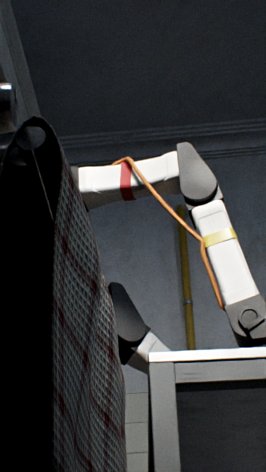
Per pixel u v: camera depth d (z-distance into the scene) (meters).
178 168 1.821
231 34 3.400
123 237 3.709
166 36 3.397
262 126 3.790
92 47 3.427
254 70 3.558
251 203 3.730
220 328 3.493
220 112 3.748
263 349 1.483
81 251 0.744
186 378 1.464
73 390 0.679
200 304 3.546
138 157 3.852
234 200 3.743
